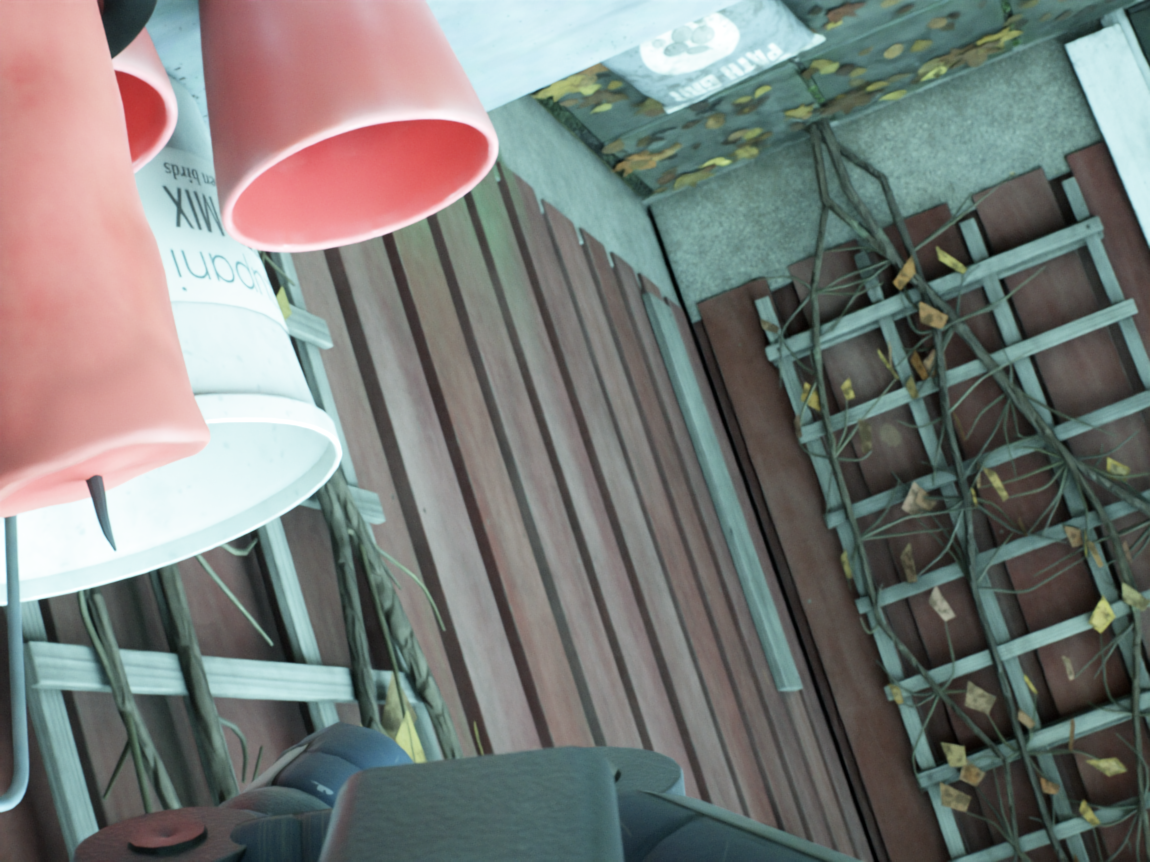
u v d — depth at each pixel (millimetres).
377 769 100
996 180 3441
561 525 2268
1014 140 3441
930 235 3413
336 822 94
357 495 1586
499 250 2473
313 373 1626
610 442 2640
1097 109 3376
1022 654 3325
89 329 222
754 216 3566
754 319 3533
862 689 3380
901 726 3350
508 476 2192
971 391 3396
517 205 2648
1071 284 3370
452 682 1741
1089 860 3240
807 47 3050
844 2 3028
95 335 222
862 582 3378
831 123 3525
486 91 908
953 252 3440
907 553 3343
